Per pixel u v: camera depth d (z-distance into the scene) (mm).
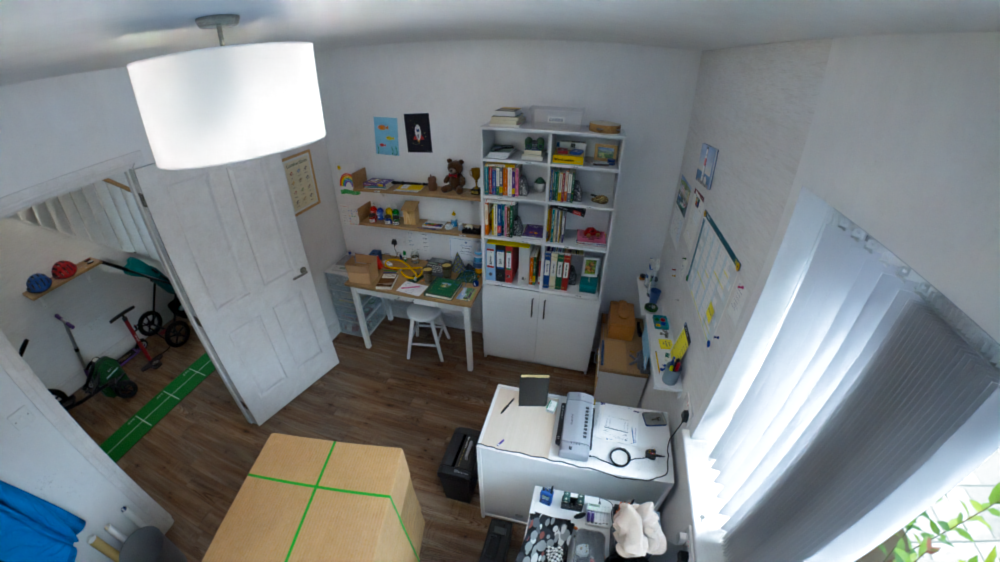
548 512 1470
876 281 680
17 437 1030
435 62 2393
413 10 910
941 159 436
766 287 1051
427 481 2215
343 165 2982
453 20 1175
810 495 710
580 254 2575
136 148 1483
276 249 2321
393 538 1365
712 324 1459
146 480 1970
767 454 950
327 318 3272
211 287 1974
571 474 1572
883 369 583
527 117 2442
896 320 567
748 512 967
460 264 3048
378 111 2671
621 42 1998
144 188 1524
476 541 1895
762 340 1145
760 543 856
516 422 1731
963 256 390
